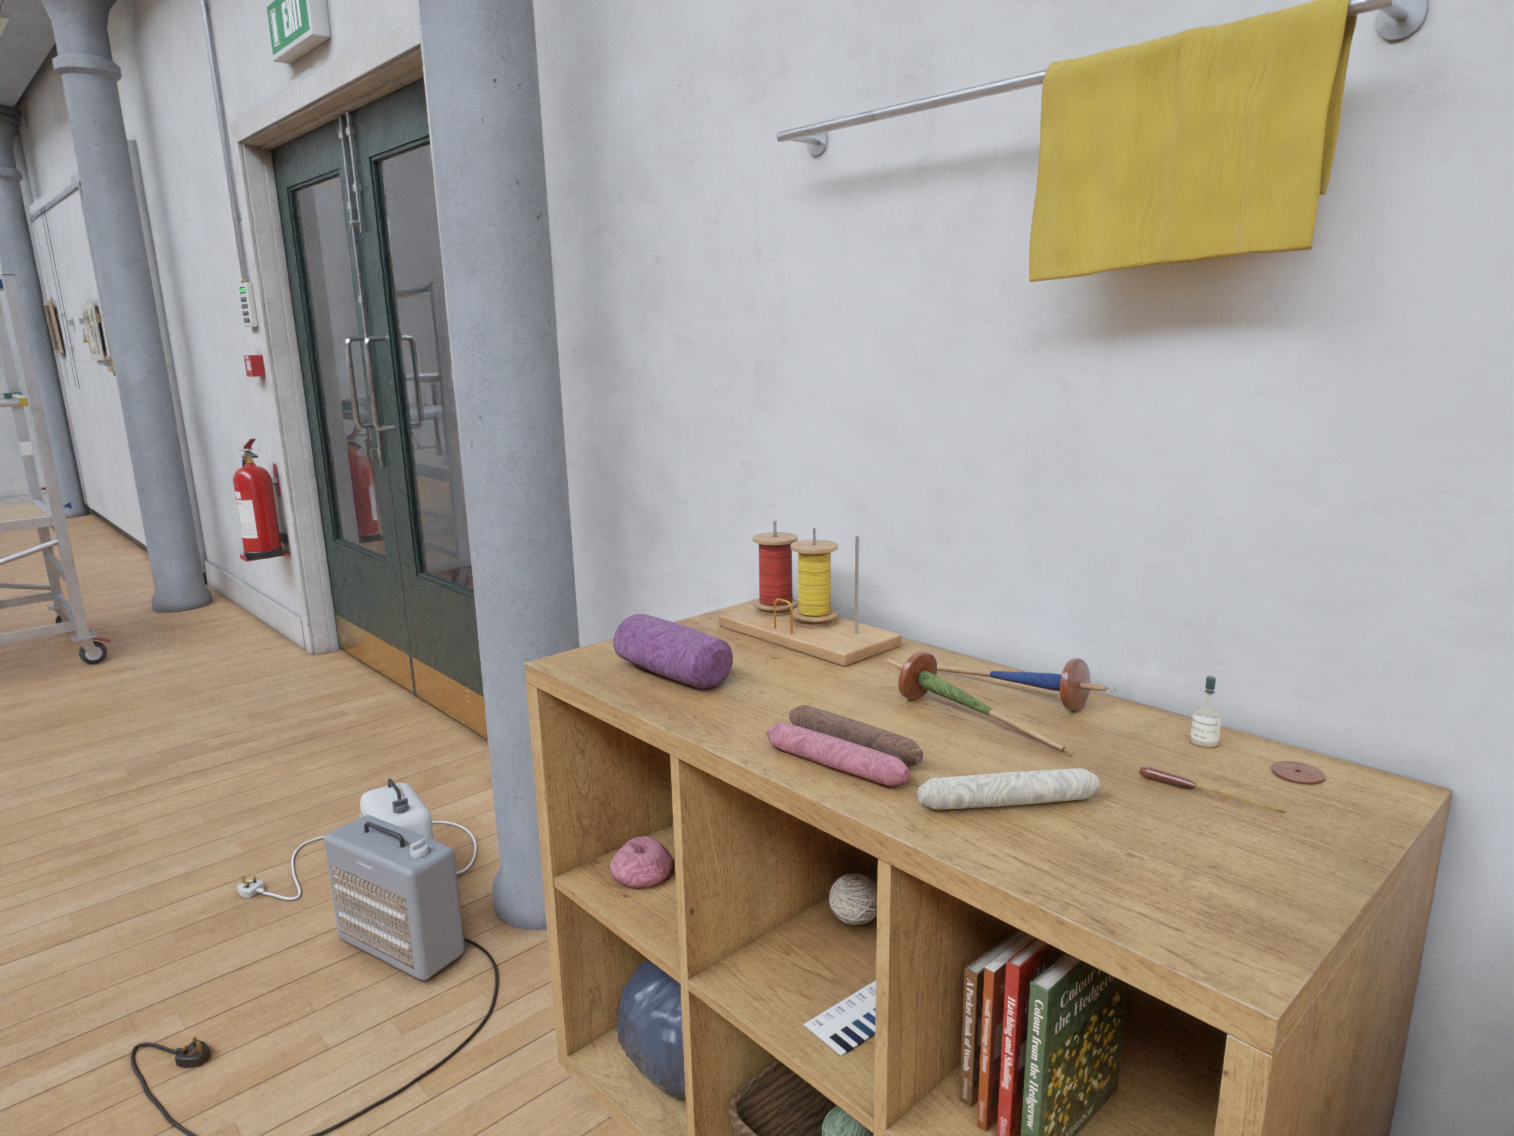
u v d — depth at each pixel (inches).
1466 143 37.06
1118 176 43.57
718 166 67.88
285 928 86.49
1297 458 43.56
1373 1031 38.49
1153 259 43.68
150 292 177.90
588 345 84.11
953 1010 44.61
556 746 60.84
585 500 89.21
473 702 125.84
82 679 151.48
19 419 166.31
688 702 52.71
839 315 62.14
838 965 53.29
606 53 74.78
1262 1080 28.70
